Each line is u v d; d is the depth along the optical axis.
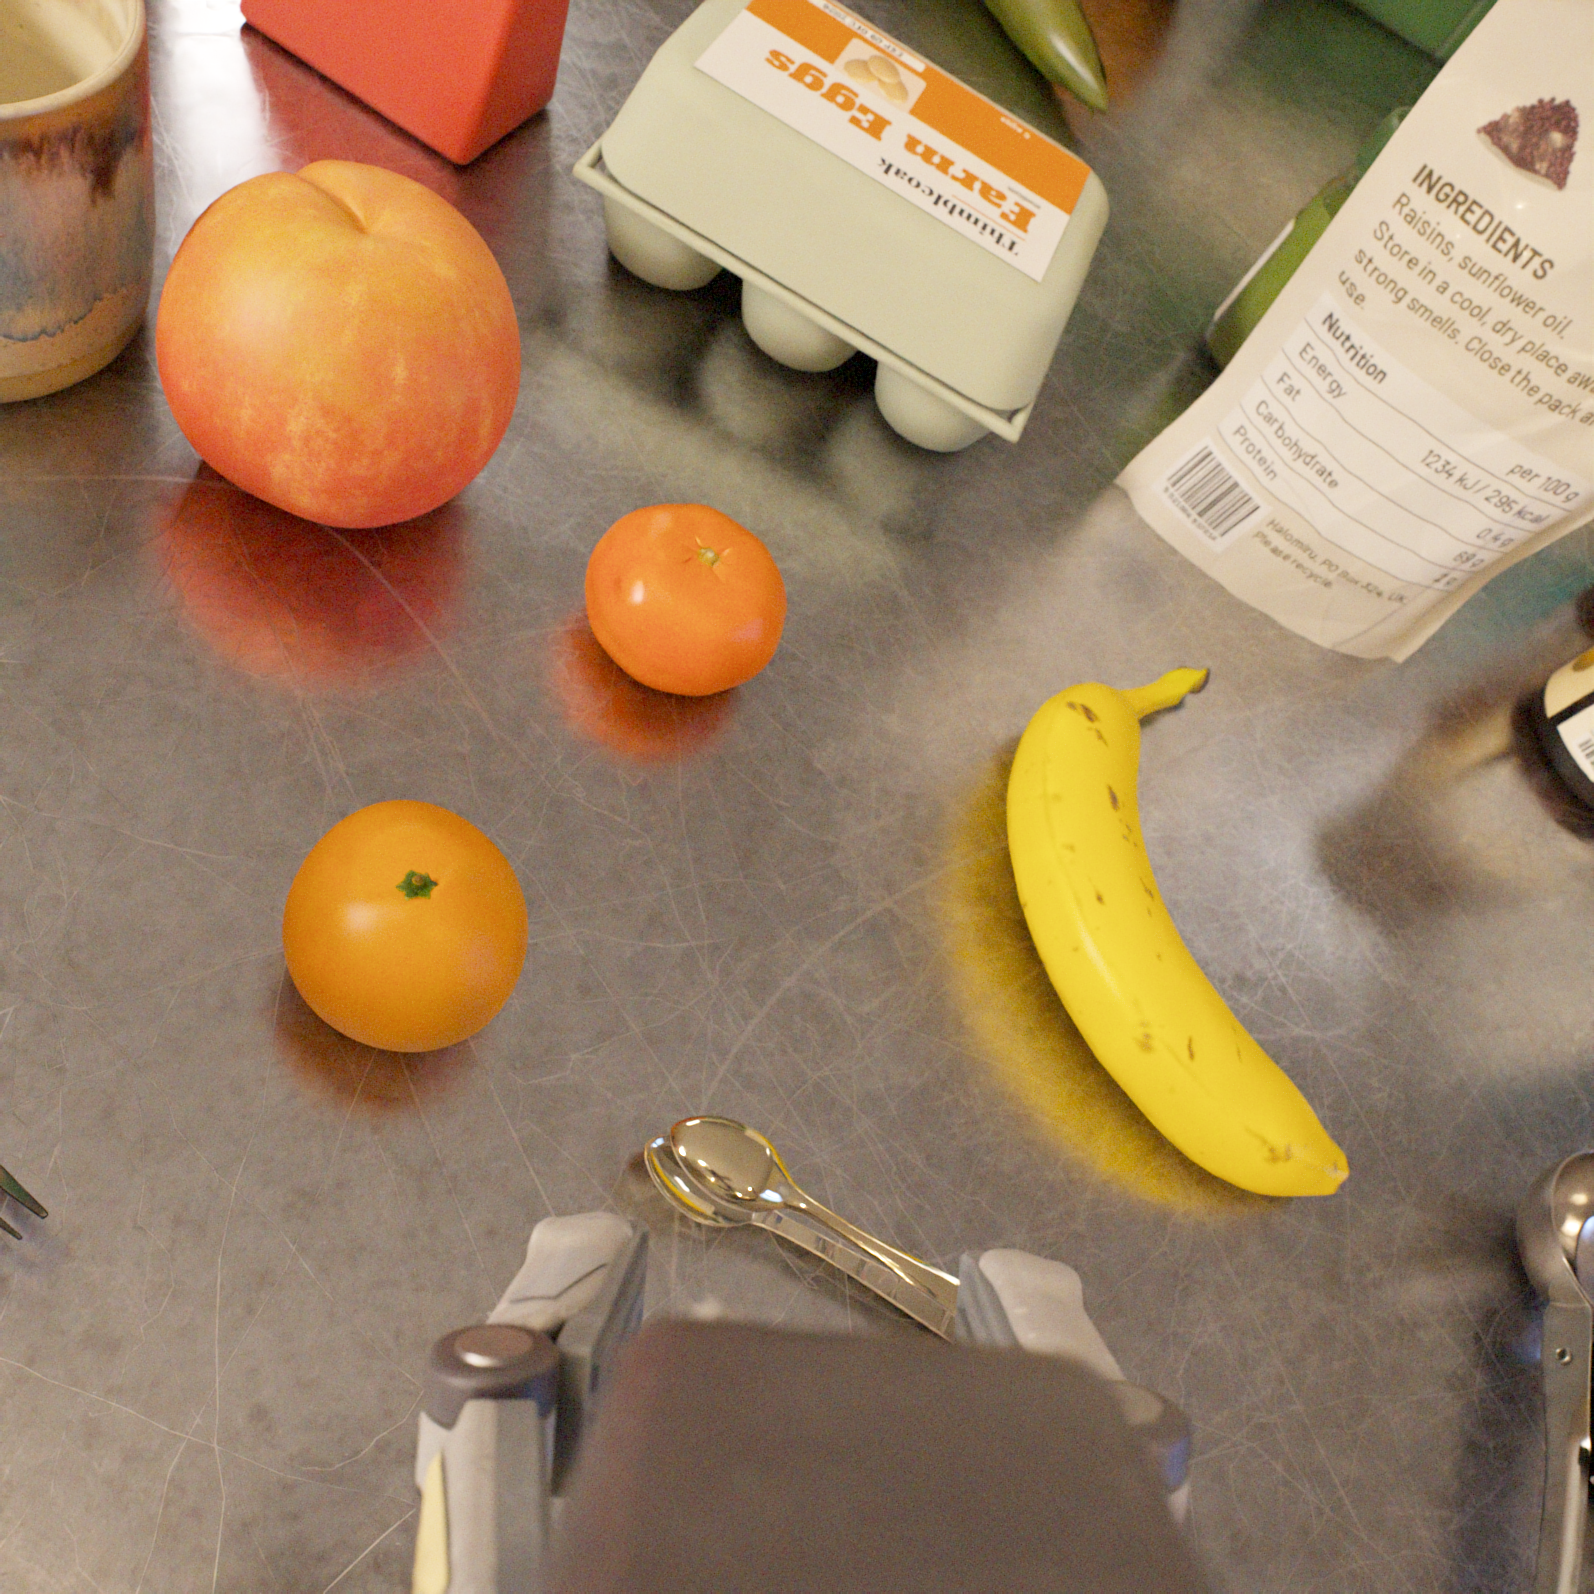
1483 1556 0.328
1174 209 0.583
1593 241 0.358
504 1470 0.102
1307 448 0.422
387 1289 0.266
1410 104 0.733
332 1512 0.245
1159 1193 0.343
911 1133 0.325
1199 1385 0.322
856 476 0.428
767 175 0.384
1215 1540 0.305
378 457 0.304
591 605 0.343
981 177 0.406
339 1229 0.268
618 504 0.385
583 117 0.463
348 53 0.415
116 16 0.302
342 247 0.289
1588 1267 0.362
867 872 0.357
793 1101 0.318
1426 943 0.424
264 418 0.295
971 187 0.401
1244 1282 0.340
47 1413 0.236
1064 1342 0.132
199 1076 0.272
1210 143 0.625
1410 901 0.430
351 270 0.288
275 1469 0.245
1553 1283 0.351
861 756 0.375
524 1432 0.108
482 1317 0.270
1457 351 0.385
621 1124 0.299
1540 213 0.360
